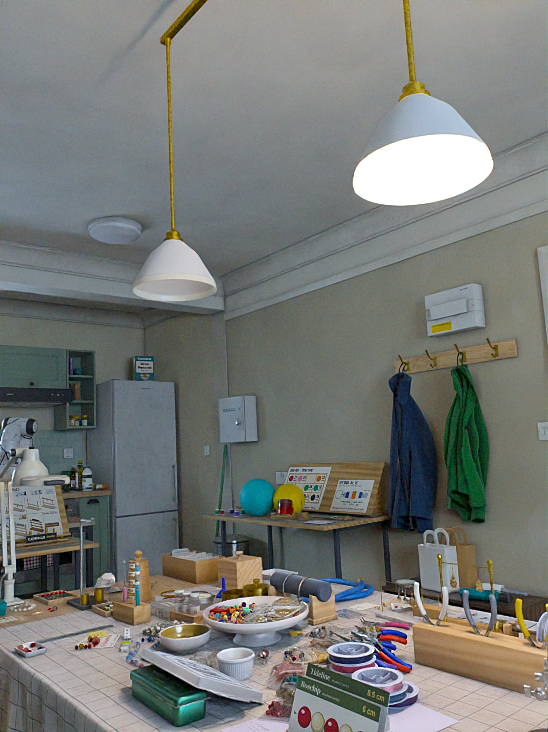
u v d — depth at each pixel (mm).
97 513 5058
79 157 2883
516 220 3084
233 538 4464
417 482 3300
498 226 3160
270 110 2566
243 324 4880
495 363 3143
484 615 1457
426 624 1180
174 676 1040
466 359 3260
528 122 2768
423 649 1157
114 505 5117
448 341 3371
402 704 974
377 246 3811
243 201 3485
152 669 1079
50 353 5245
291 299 4433
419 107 1051
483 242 3231
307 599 1627
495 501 3107
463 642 1093
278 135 2773
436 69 2340
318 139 2827
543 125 2802
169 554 2191
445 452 3185
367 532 3763
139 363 5676
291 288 4439
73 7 1926
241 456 4817
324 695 803
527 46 2230
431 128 1009
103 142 2757
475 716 932
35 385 5127
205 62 2229
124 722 973
